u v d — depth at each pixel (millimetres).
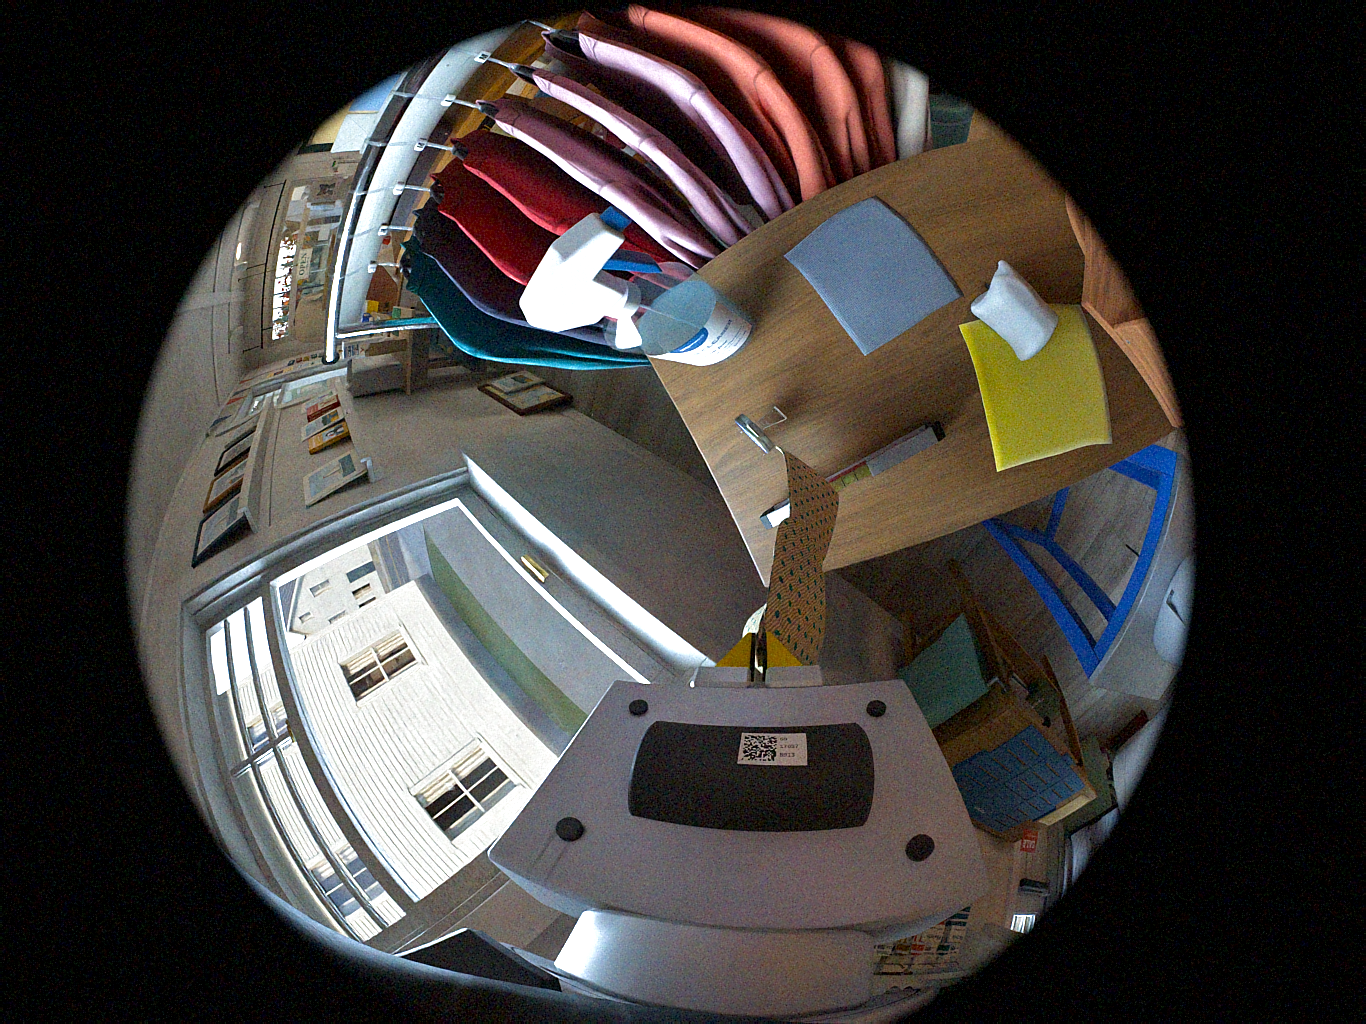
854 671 862
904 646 965
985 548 840
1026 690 563
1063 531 573
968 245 122
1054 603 311
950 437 232
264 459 575
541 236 291
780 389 321
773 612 165
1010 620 814
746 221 283
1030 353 114
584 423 1606
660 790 53
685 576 963
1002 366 164
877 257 193
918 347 216
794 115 91
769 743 56
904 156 120
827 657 878
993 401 186
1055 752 227
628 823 51
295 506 565
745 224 287
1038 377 138
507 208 249
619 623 810
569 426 1552
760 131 149
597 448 1446
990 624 685
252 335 821
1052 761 229
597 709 92
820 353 280
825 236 210
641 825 50
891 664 940
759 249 256
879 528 314
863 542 331
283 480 594
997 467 206
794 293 263
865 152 130
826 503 270
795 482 254
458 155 132
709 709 87
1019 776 298
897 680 78
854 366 265
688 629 785
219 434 474
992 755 354
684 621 801
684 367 372
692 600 895
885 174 126
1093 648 163
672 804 51
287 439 723
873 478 300
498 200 238
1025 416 165
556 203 200
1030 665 586
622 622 802
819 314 261
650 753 59
